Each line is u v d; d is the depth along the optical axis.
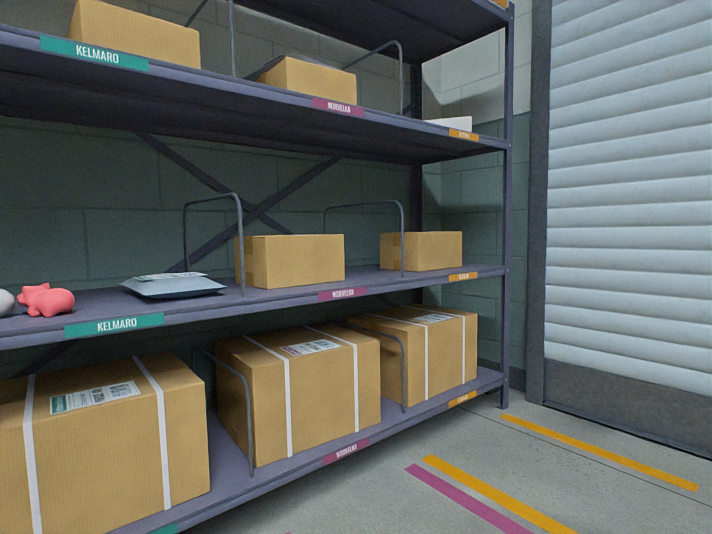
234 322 1.431
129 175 1.199
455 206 2.029
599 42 1.426
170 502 0.872
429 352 1.398
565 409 1.582
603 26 1.419
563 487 1.136
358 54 1.707
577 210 1.529
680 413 1.318
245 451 1.071
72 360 1.137
